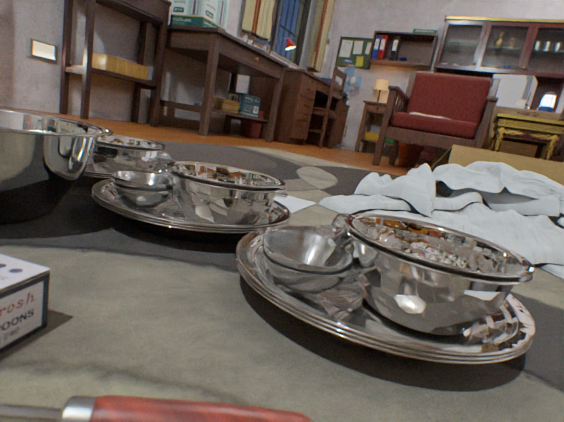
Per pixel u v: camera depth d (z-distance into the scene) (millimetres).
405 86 5415
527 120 2475
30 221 433
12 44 1989
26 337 235
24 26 2016
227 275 384
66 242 393
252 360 255
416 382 265
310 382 244
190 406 169
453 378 278
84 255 370
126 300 302
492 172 915
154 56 2767
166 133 2274
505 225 768
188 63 3150
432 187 814
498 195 884
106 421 154
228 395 219
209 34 2537
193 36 2598
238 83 3845
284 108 3845
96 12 2343
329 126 4937
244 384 231
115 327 264
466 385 272
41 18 2079
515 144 3157
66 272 330
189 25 2581
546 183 843
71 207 511
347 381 252
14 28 1978
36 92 2153
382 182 891
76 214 486
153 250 414
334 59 5838
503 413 249
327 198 846
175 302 312
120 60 2301
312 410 220
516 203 858
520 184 864
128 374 222
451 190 997
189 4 2559
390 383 258
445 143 2692
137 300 305
